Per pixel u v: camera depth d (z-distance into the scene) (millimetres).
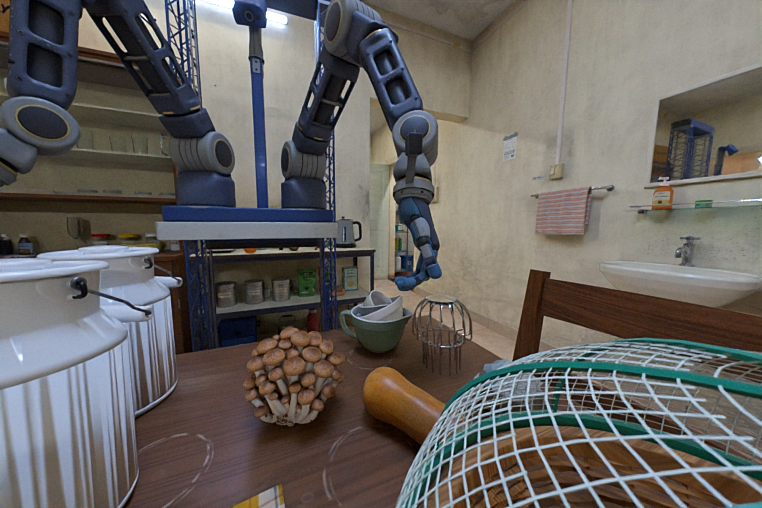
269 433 278
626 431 192
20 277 151
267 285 1939
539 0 1802
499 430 198
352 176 2104
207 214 629
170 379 338
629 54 1362
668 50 1229
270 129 1837
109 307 241
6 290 150
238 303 1625
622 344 125
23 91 339
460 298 2704
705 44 1124
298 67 1865
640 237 1348
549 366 113
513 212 2062
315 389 283
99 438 181
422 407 253
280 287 1650
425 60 2248
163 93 548
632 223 1376
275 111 1838
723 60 1081
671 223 1241
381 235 4347
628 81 1370
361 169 2128
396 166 368
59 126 361
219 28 1663
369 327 422
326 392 270
